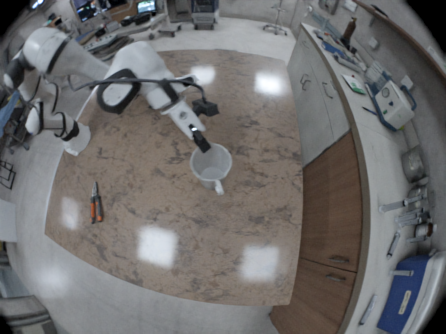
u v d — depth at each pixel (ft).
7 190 4.063
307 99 3.286
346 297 1.152
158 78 0.967
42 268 3.118
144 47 0.802
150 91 1.027
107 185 1.984
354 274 1.211
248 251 1.750
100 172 2.045
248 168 2.066
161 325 3.059
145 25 3.262
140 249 1.736
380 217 1.196
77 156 2.137
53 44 0.396
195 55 2.890
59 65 0.571
